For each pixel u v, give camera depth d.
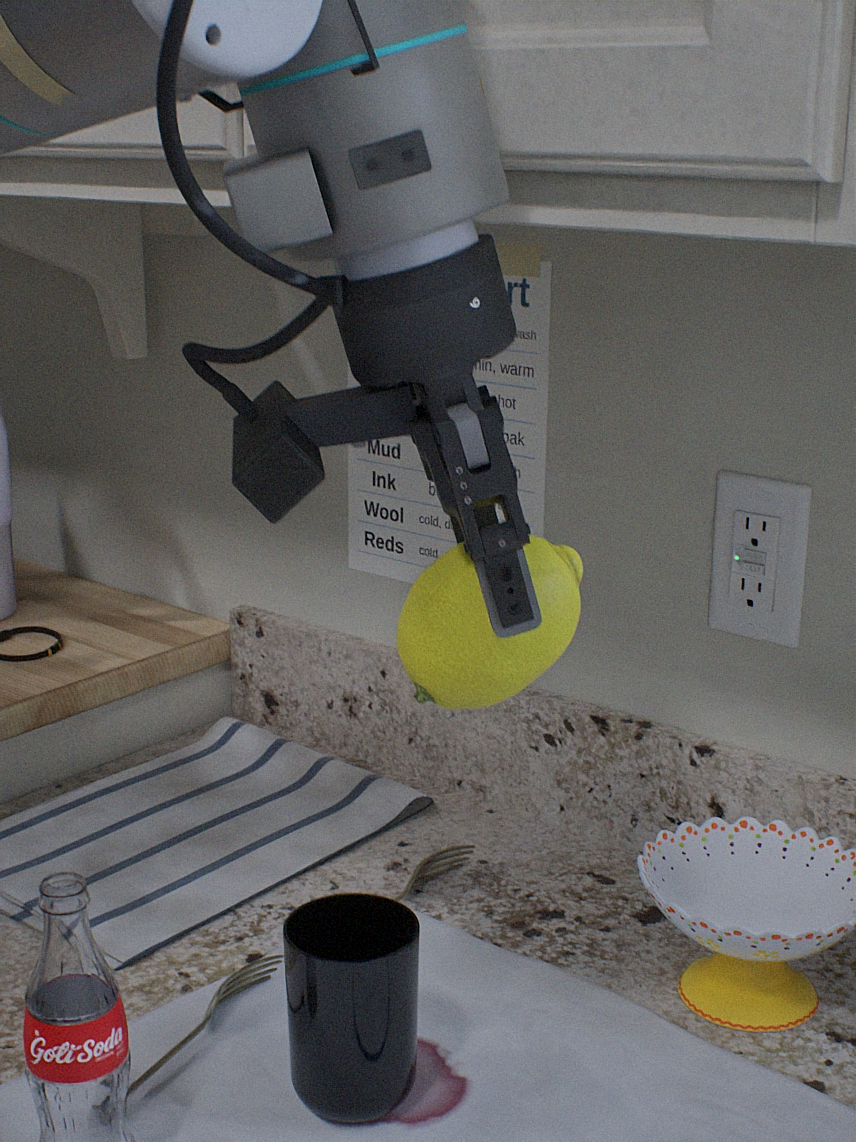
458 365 0.624
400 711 1.251
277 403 0.660
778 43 0.586
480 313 0.625
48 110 0.559
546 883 1.080
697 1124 0.817
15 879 1.061
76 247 1.275
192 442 1.376
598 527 1.110
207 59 0.505
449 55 0.590
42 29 0.517
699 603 1.068
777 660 1.038
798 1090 0.845
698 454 1.043
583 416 1.097
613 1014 0.919
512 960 0.977
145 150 0.835
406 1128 0.812
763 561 1.017
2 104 0.561
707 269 1.007
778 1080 0.854
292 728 1.341
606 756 1.124
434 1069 0.864
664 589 1.085
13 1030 0.896
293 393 1.280
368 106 0.578
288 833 1.140
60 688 1.231
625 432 1.077
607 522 1.104
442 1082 0.852
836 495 0.983
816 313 0.964
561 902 1.054
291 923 0.816
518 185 0.704
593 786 1.138
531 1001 0.933
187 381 1.363
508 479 0.608
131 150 0.843
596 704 1.147
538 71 0.659
